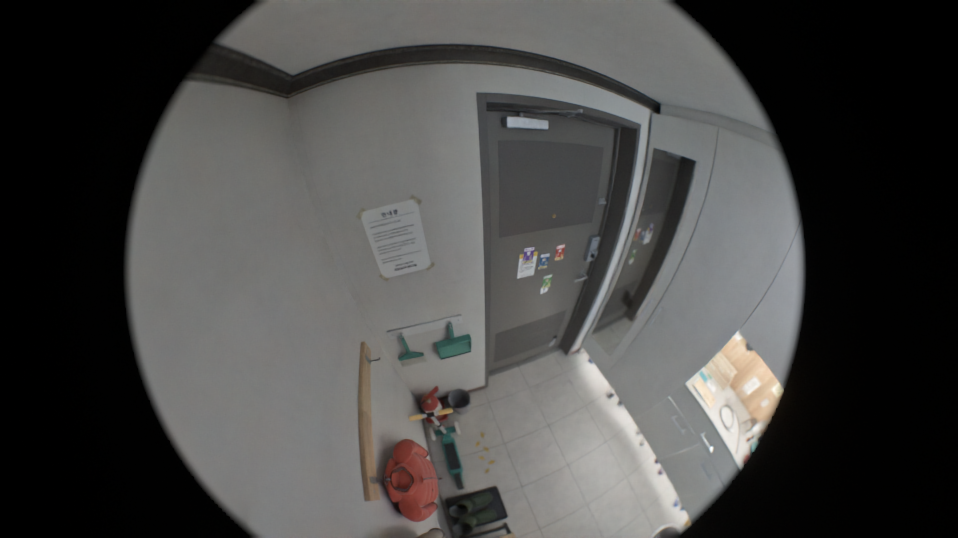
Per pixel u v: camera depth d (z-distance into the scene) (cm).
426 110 53.8
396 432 82.4
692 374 67.2
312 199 58.3
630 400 117.3
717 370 62.7
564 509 78.2
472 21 26.7
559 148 86.1
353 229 69.1
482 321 117.0
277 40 13.6
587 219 116.0
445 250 84.9
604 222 117.7
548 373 180.2
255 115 25.0
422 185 67.9
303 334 42.4
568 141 84.9
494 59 46.3
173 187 8.9
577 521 66.8
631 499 65.5
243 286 25.2
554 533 63.3
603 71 46.4
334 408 44.0
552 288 143.0
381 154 58.1
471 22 27.1
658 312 92.0
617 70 41.3
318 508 17.7
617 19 15.0
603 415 134.6
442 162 65.1
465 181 71.0
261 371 24.3
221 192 19.7
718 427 39.1
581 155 90.6
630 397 117.7
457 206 75.7
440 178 68.1
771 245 23.4
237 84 15.4
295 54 21.5
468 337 115.0
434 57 42.7
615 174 98.2
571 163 92.1
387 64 40.9
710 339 58.2
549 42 34.3
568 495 87.0
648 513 47.7
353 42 27.0
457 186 71.4
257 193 30.6
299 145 47.0
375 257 77.7
